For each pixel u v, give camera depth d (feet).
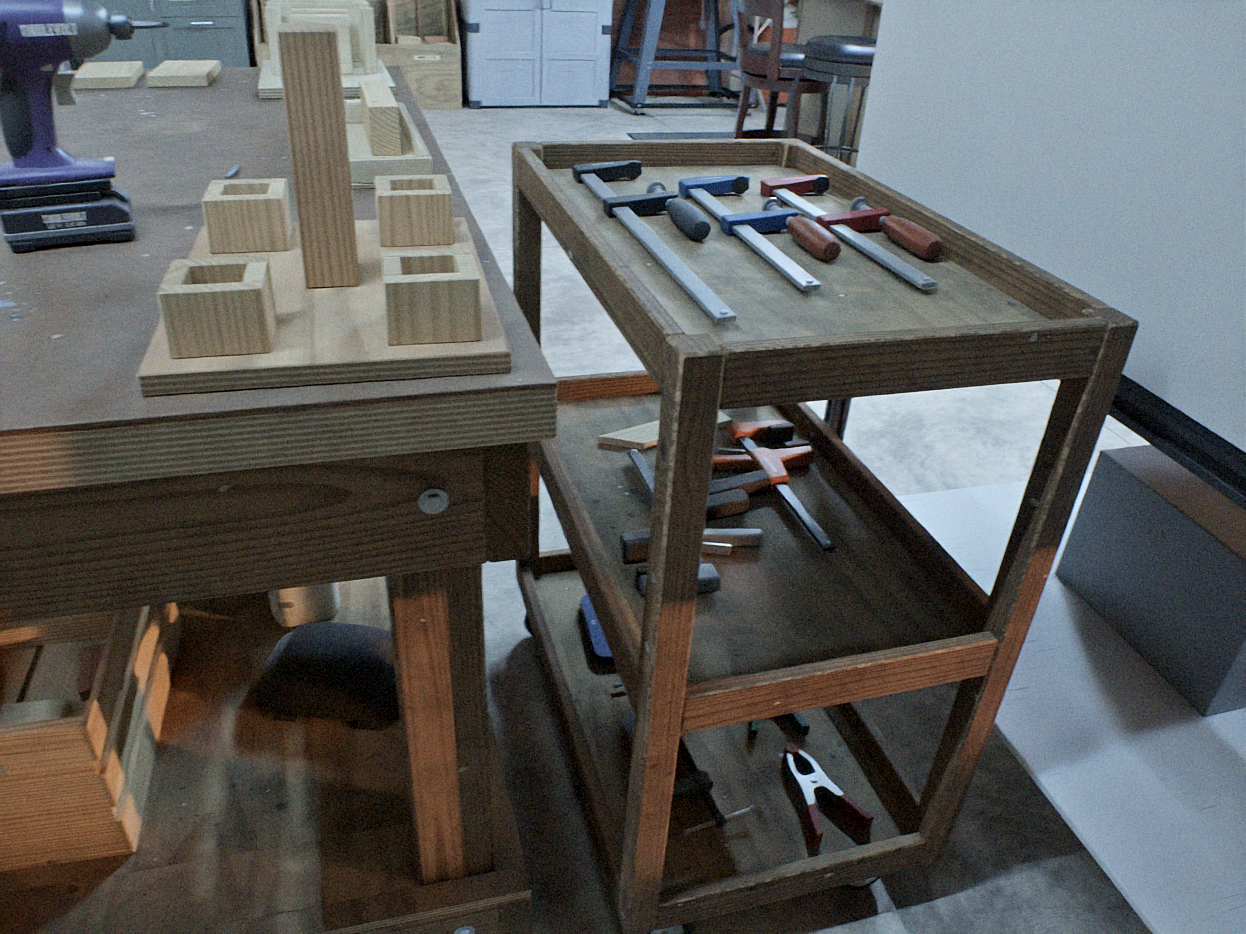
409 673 2.996
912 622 3.532
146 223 3.171
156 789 3.872
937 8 3.821
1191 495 4.406
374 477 2.449
